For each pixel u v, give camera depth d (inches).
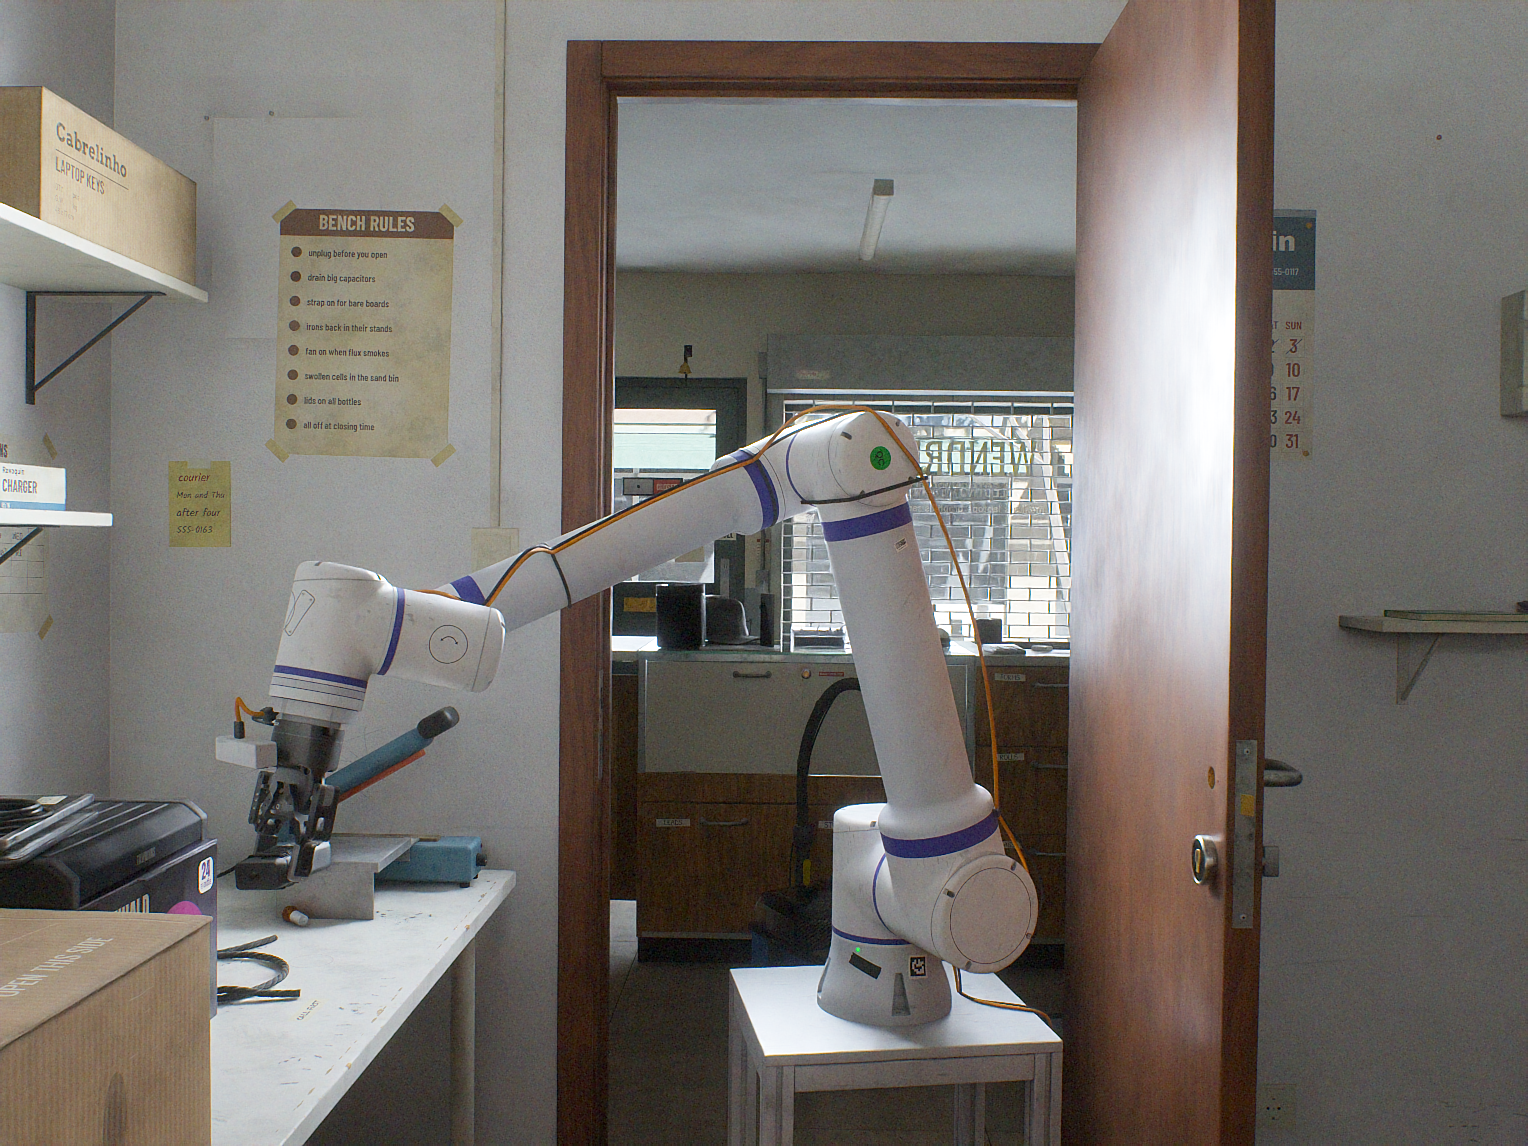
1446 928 89.66
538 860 90.89
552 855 90.86
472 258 90.32
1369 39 88.81
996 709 156.97
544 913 90.94
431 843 82.74
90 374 88.26
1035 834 157.33
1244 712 56.53
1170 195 66.26
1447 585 89.29
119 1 90.55
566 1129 90.61
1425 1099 89.88
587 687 90.09
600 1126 92.81
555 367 90.32
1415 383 89.12
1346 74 88.89
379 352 90.50
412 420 90.53
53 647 84.21
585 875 90.30
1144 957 69.37
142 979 38.67
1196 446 61.58
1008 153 186.03
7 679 79.22
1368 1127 89.99
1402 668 89.33
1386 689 89.49
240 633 91.07
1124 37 75.89
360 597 57.69
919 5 89.41
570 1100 90.58
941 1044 72.40
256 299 90.68
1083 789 84.55
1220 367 58.18
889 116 170.69
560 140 90.07
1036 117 170.21
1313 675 89.58
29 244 67.68
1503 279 88.88
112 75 90.35
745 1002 78.77
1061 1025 127.10
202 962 42.44
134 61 90.60
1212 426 59.23
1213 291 59.26
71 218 68.51
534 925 90.97
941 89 90.76
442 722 82.15
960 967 68.59
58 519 67.39
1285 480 89.41
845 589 68.54
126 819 54.94
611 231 91.79
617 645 165.34
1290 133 89.03
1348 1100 89.99
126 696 91.31
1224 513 57.44
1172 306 65.75
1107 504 79.06
